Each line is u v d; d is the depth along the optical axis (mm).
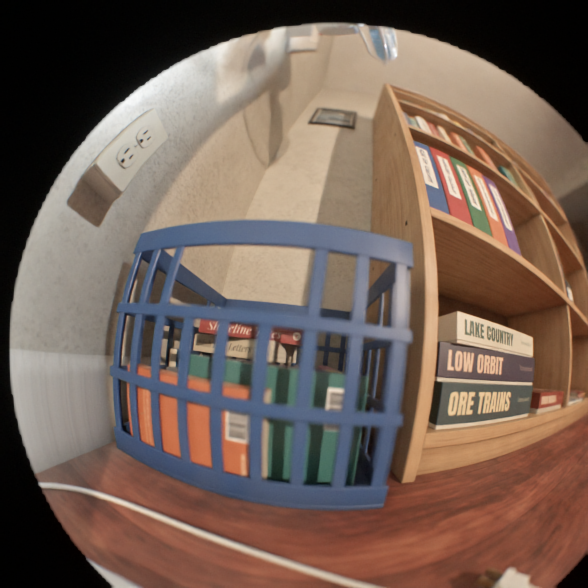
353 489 158
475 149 358
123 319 140
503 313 557
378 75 441
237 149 300
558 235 357
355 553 98
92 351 115
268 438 189
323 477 193
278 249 523
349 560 90
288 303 519
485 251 279
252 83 137
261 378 156
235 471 155
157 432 139
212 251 391
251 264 512
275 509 145
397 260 175
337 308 533
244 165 374
